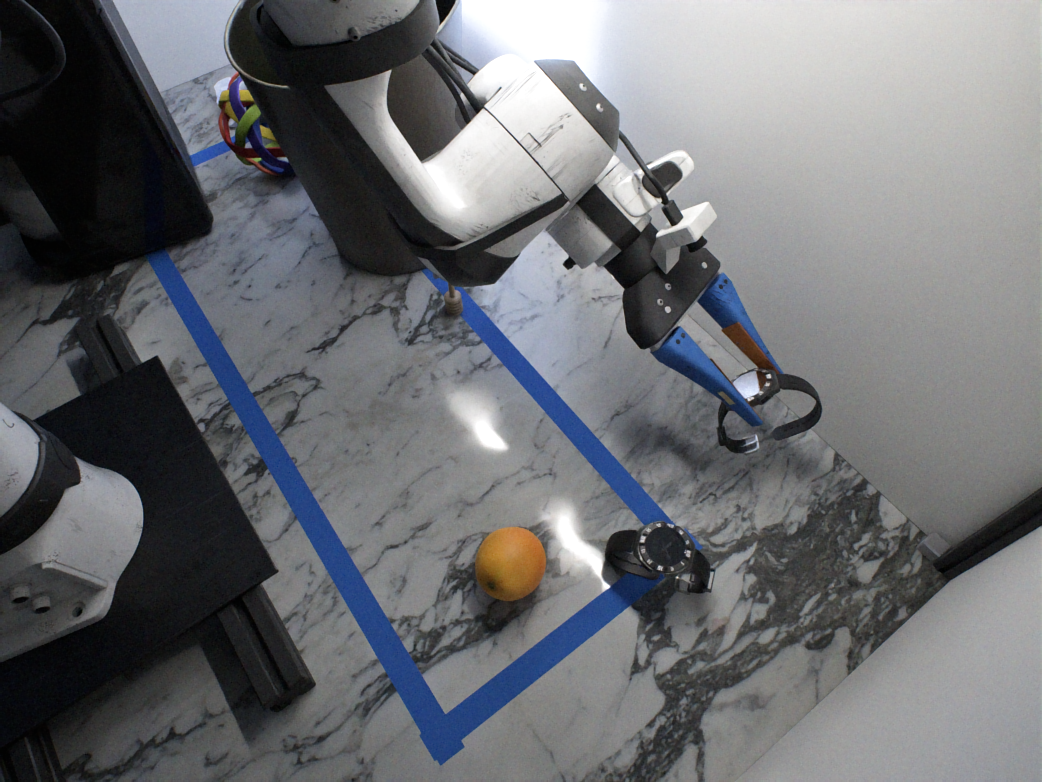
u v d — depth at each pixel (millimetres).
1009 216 469
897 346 606
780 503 722
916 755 289
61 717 633
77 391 810
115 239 871
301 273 894
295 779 604
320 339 841
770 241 667
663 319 616
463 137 521
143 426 731
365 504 732
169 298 878
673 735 615
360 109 409
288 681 606
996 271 497
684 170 589
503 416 781
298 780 603
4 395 810
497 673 644
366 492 738
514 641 658
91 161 784
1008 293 498
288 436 774
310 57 373
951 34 440
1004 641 339
